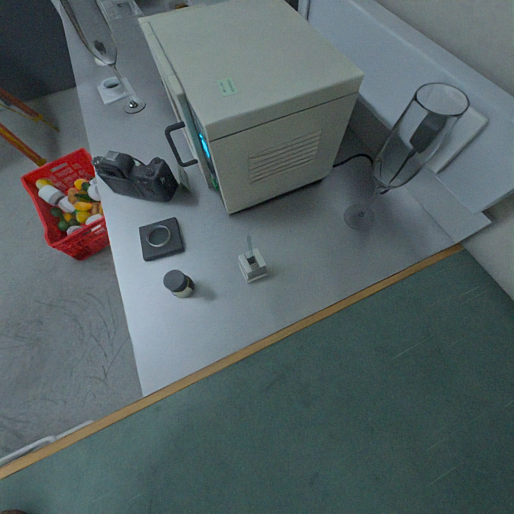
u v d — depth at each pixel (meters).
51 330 1.191
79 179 1.477
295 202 0.439
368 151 0.488
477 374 0.318
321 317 0.353
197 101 0.270
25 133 1.794
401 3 0.339
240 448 0.291
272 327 0.349
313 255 0.395
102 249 1.373
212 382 0.321
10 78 1.800
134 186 0.412
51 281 1.299
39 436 1.011
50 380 1.098
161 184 0.404
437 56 0.296
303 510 0.266
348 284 0.373
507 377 0.316
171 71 0.298
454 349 0.331
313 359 0.330
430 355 0.329
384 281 0.373
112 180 0.410
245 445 0.292
